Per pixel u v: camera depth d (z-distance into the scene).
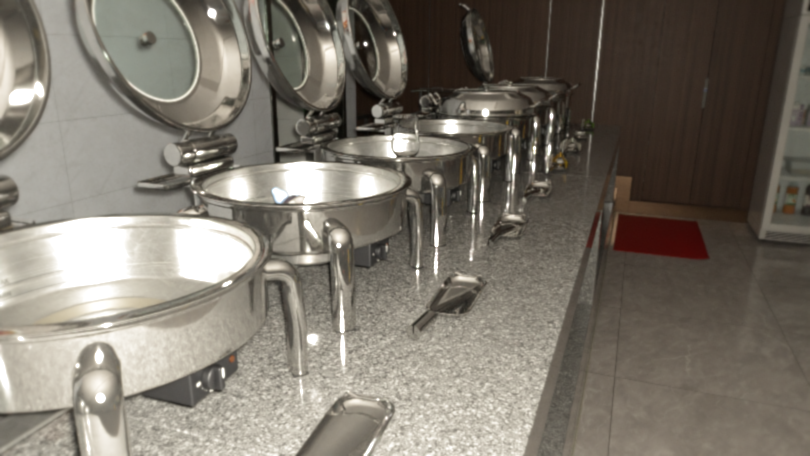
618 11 5.037
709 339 3.019
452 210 1.815
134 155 2.505
